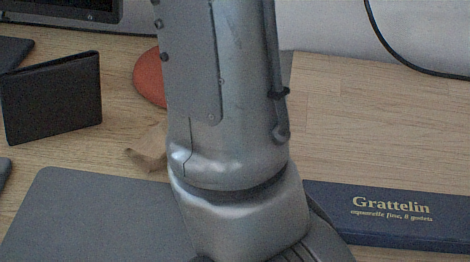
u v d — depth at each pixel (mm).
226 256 451
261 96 417
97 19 802
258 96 415
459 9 918
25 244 652
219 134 418
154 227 684
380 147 813
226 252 449
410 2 923
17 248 647
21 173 738
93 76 772
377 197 710
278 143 435
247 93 408
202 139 427
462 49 952
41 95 753
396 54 929
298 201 454
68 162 757
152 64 884
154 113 838
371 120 854
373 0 929
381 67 953
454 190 759
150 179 745
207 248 467
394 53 928
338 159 791
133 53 941
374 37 961
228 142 420
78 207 698
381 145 816
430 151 812
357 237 678
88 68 763
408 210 697
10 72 728
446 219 689
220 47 388
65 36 968
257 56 404
